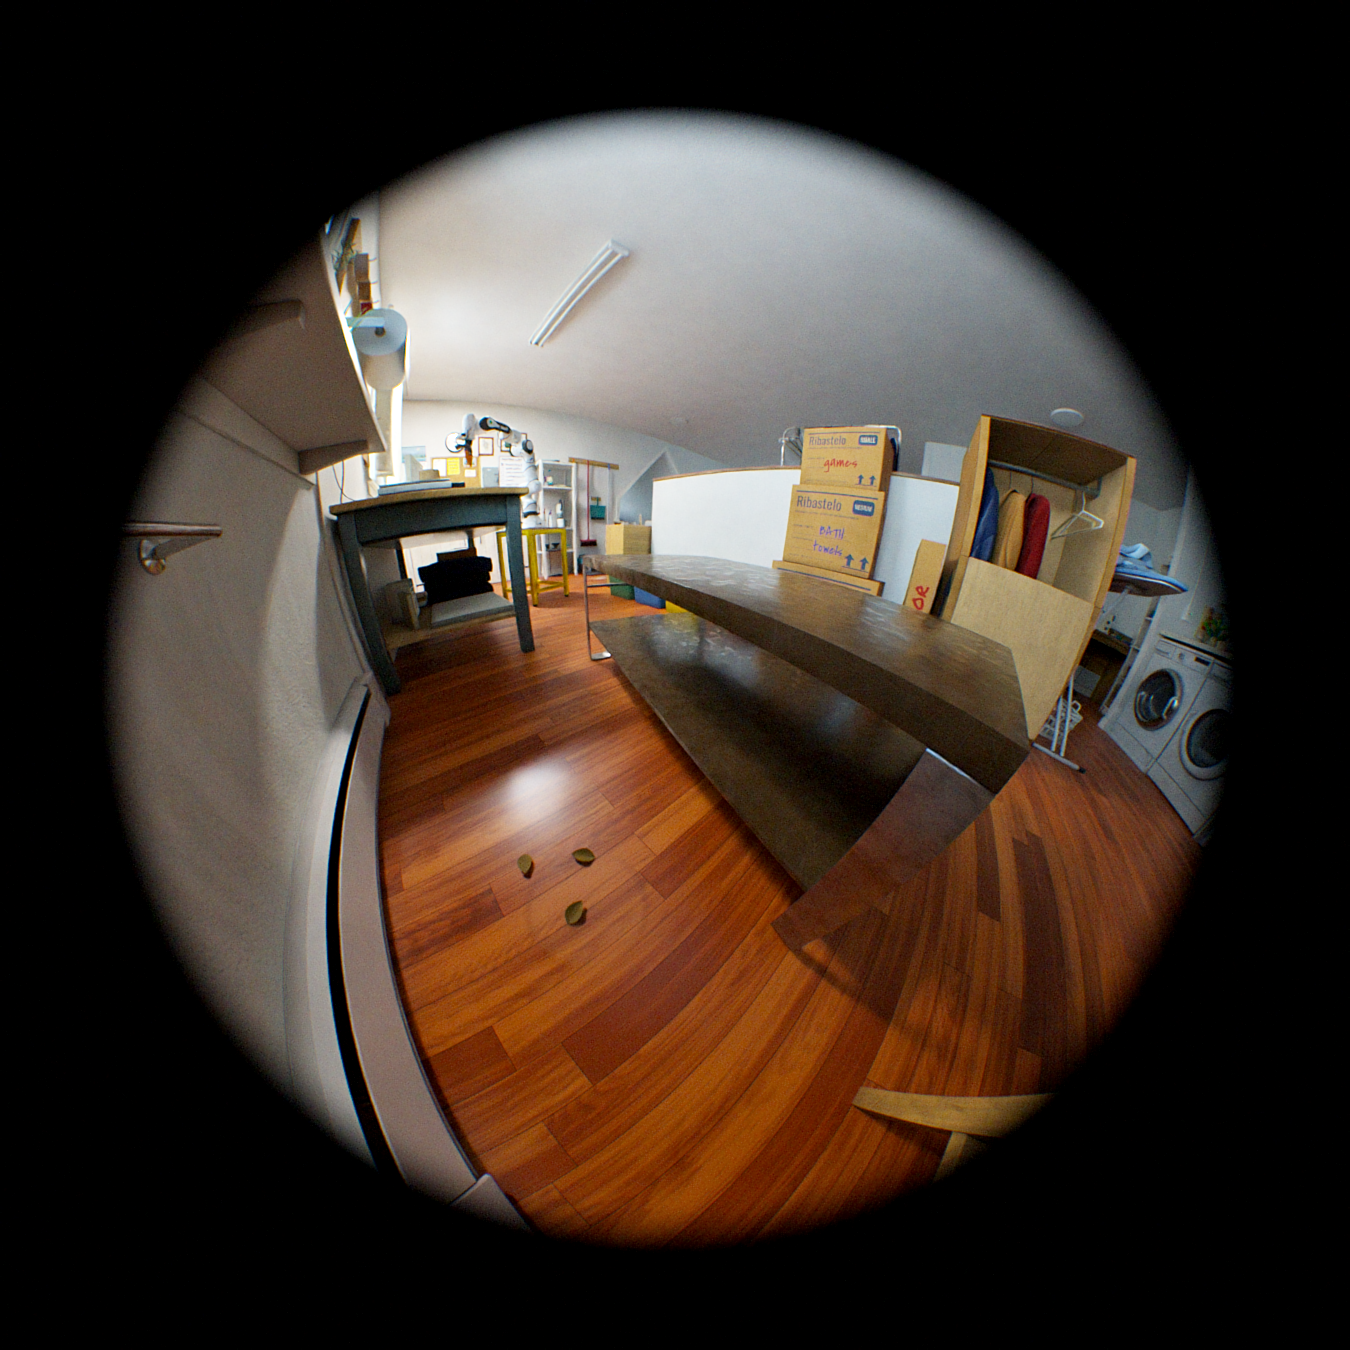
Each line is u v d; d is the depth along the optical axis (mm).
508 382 1740
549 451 2843
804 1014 210
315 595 387
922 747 490
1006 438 408
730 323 1111
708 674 759
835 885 224
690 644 954
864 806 369
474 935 279
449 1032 146
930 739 142
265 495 162
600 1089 131
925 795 146
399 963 198
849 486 967
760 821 358
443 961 229
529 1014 202
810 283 611
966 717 119
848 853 210
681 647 925
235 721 120
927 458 1997
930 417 1459
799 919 275
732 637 1048
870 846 189
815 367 1423
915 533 1065
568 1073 144
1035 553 445
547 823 493
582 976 263
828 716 599
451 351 1051
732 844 480
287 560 263
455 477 2239
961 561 660
